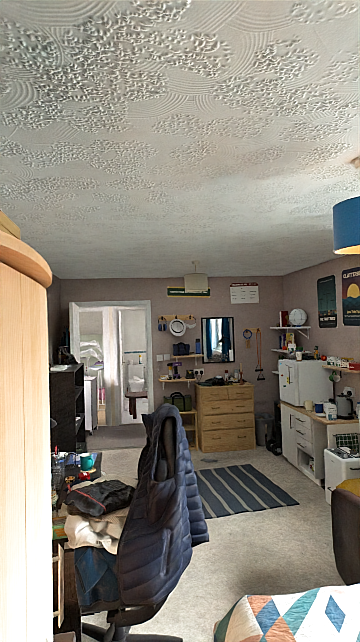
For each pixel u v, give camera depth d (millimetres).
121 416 7041
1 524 681
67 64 1075
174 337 5677
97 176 1850
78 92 1201
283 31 984
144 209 2384
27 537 851
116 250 3610
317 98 1276
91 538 1758
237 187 2055
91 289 5527
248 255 4104
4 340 717
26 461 853
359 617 1410
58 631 1709
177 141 1527
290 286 5660
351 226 1686
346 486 3251
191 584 2643
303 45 1035
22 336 846
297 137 1533
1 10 898
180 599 2506
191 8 904
